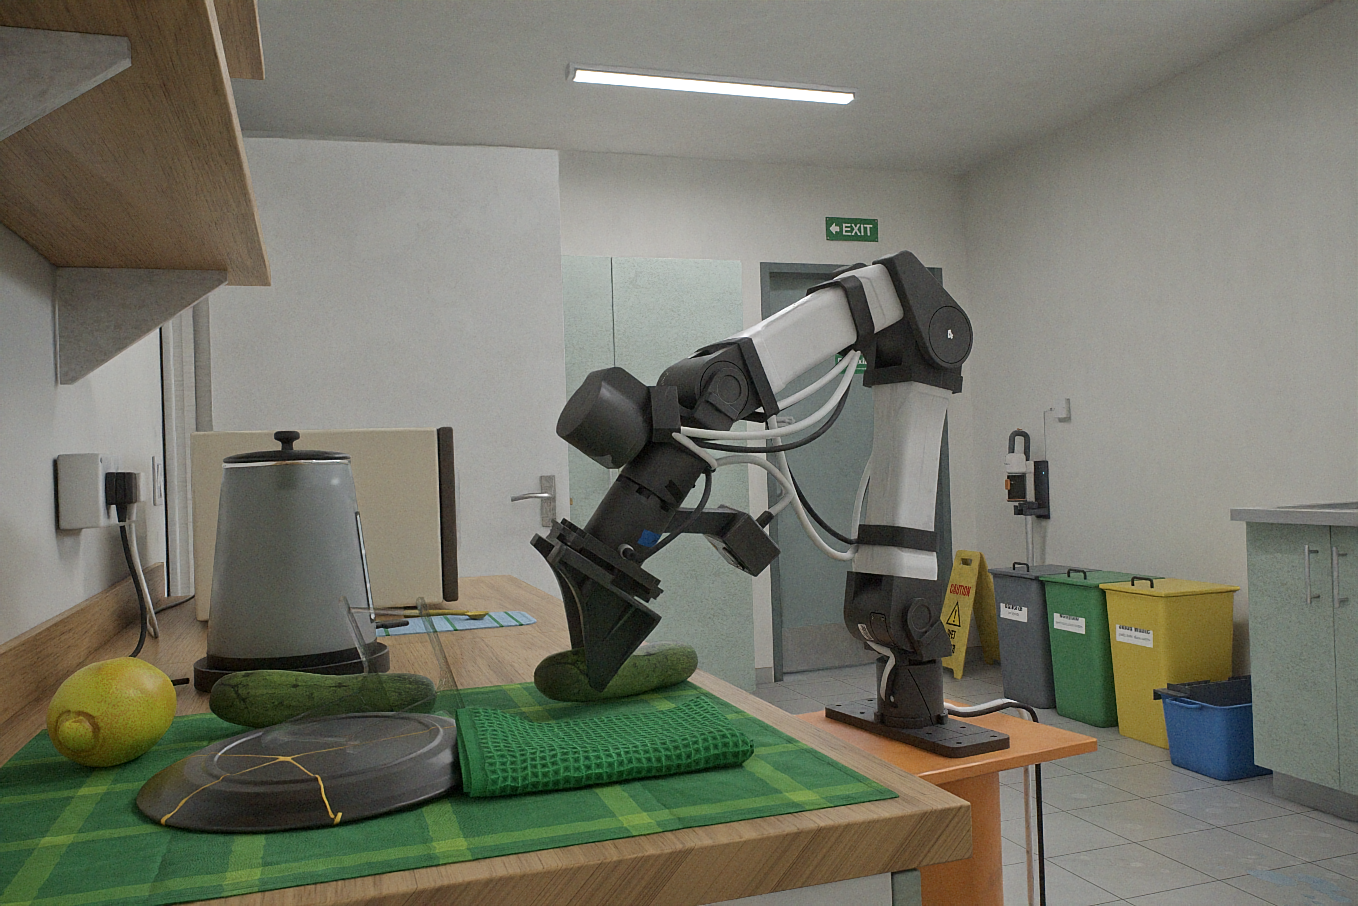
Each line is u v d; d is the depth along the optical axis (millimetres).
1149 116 4510
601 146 5064
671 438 860
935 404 1024
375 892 508
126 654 1246
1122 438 4719
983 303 5662
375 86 4184
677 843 560
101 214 970
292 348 3002
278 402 2991
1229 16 3787
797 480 5619
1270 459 3991
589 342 4586
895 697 1011
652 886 549
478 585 1873
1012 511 5480
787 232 5464
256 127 4622
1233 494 4157
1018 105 4675
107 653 1258
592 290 4594
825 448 5674
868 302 984
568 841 566
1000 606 4846
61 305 1193
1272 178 3946
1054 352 5133
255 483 1005
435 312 3103
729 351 897
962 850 608
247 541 1001
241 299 2970
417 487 1514
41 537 1108
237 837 591
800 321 948
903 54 4039
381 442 1499
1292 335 3886
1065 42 3975
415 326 3088
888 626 985
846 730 1044
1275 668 3282
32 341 1097
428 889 514
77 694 723
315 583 1008
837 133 4988
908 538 999
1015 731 1018
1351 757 3048
